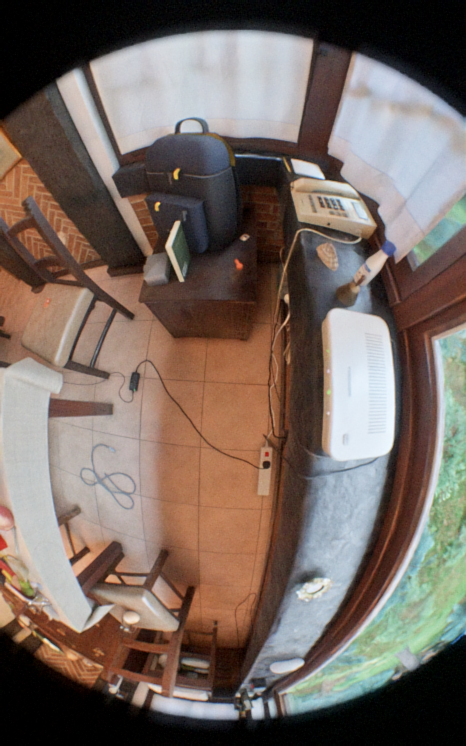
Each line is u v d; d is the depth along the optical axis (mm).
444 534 860
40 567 217
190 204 443
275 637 199
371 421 262
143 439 1016
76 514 861
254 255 690
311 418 310
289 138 356
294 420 399
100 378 1070
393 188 190
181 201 444
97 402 958
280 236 938
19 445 337
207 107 240
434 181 82
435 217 120
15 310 1182
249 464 998
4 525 172
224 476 988
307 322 352
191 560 888
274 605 257
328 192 370
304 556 260
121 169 456
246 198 701
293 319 446
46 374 453
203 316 812
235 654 538
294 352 432
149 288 669
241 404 1049
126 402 1048
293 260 430
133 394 1055
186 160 318
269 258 1142
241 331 965
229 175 397
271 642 192
